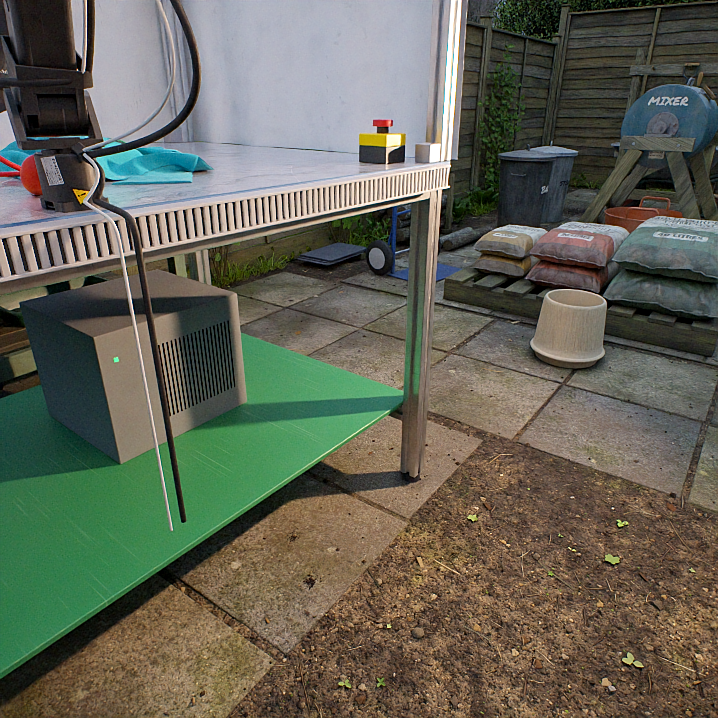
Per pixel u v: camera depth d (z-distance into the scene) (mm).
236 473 1121
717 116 3059
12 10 507
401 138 1099
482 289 2683
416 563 1221
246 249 3171
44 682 966
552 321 2079
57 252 562
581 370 2098
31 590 853
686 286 2259
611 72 6069
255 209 751
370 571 1200
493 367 2116
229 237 775
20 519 996
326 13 1242
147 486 1082
